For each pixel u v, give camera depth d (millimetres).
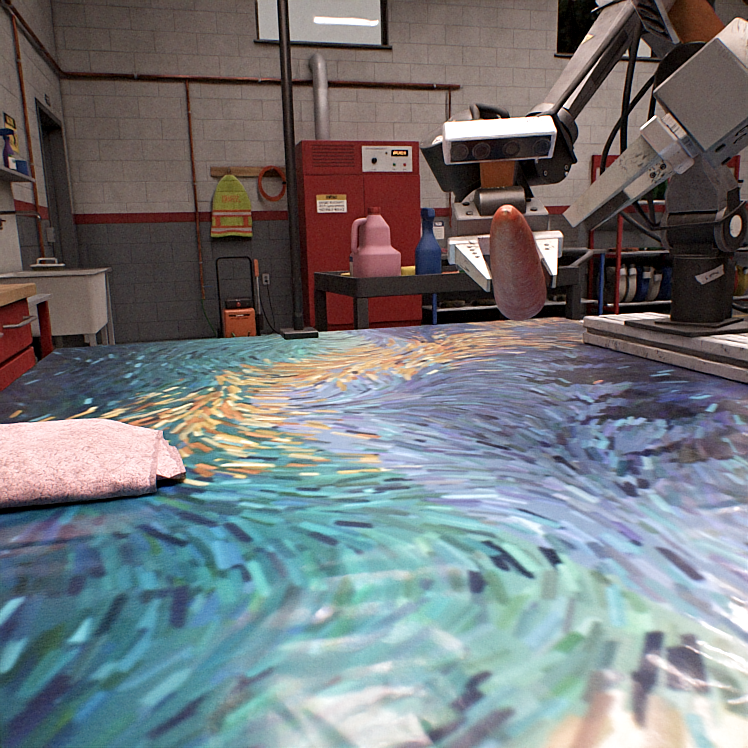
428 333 1170
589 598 312
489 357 927
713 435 551
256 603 315
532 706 242
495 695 248
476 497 435
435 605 309
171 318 7049
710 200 809
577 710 239
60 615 310
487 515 407
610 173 398
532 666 264
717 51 360
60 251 6417
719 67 361
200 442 571
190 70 6665
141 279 6901
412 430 589
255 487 463
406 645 280
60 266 4219
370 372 847
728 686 250
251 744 227
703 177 805
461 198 616
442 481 465
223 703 248
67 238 6425
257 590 327
